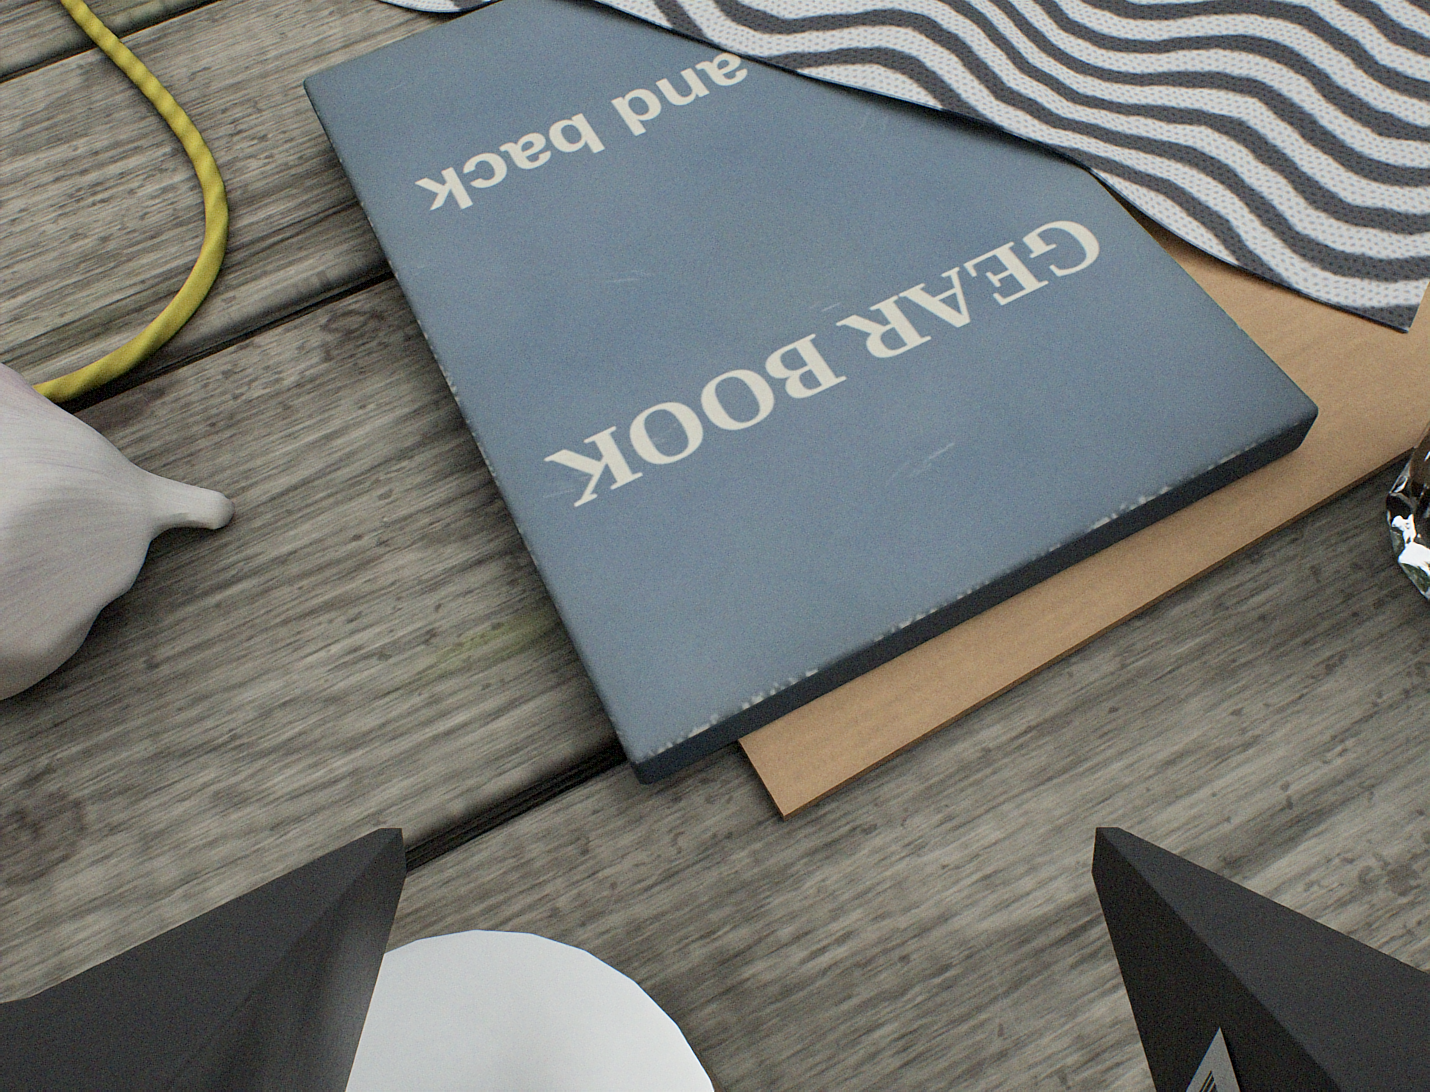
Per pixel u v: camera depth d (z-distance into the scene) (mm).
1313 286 263
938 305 253
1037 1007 200
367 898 121
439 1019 165
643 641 220
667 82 296
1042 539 223
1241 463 234
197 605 255
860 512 230
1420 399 248
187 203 318
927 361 246
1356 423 247
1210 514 239
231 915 108
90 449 232
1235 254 267
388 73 308
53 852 230
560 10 314
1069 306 250
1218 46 304
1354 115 288
